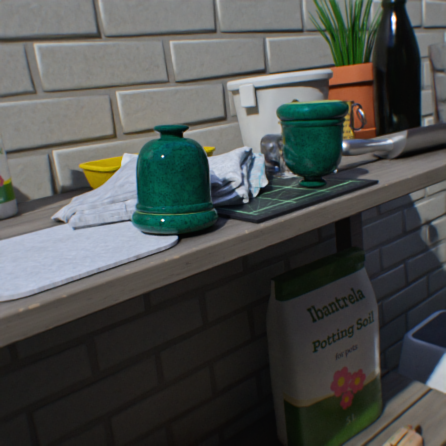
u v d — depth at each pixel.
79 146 0.738
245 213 0.446
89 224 0.463
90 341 0.787
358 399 0.938
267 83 0.702
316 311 0.861
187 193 0.393
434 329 1.270
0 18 0.648
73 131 0.726
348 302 0.900
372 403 0.966
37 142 0.696
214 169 0.517
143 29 0.777
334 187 0.511
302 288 0.866
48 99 0.700
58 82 0.705
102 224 0.465
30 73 0.682
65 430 0.774
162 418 0.890
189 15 0.826
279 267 1.036
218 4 0.862
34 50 0.682
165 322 0.871
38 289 0.315
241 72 0.910
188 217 0.391
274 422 1.021
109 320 0.801
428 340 1.221
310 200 0.466
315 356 0.853
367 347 0.932
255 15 0.914
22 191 0.691
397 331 1.357
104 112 0.753
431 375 1.194
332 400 0.894
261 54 0.934
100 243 0.402
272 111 0.721
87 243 0.407
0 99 0.662
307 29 1.005
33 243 0.429
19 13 0.661
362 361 0.929
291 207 0.447
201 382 0.939
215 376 0.960
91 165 0.716
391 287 1.309
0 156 0.569
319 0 1.015
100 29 0.737
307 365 0.851
